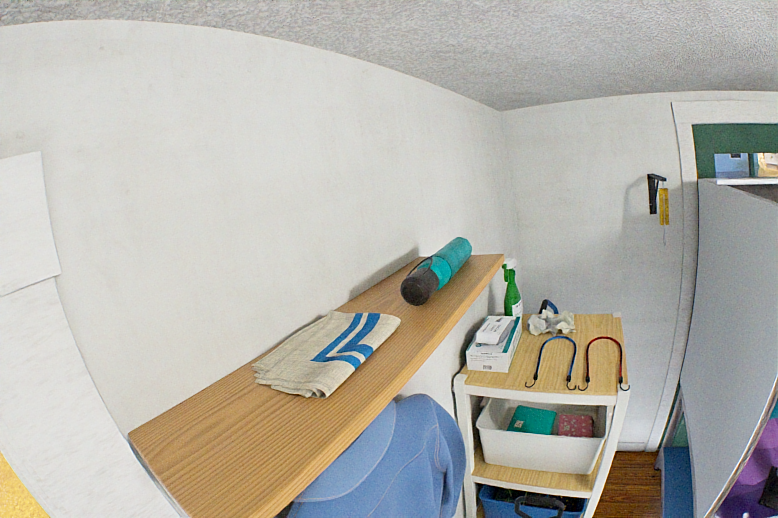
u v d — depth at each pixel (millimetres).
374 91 656
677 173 1193
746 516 404
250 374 361
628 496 1275
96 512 176
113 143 258
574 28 509
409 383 726
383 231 664
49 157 199
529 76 903
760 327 508
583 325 1009
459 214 1006
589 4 396
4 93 144
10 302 157
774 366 400
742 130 919
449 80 888
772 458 516
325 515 354
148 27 270
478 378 886
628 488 1330
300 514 339
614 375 718
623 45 580
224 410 291
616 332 904
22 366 158
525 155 1602
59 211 213
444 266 525
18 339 159
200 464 212
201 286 350
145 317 289
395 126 719
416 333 404
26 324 168
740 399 549
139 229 288
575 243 1579
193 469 205
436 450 627
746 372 550
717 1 265
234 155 391
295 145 479
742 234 650
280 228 454
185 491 180
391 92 712
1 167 146
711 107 982
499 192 1434
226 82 373
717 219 864
